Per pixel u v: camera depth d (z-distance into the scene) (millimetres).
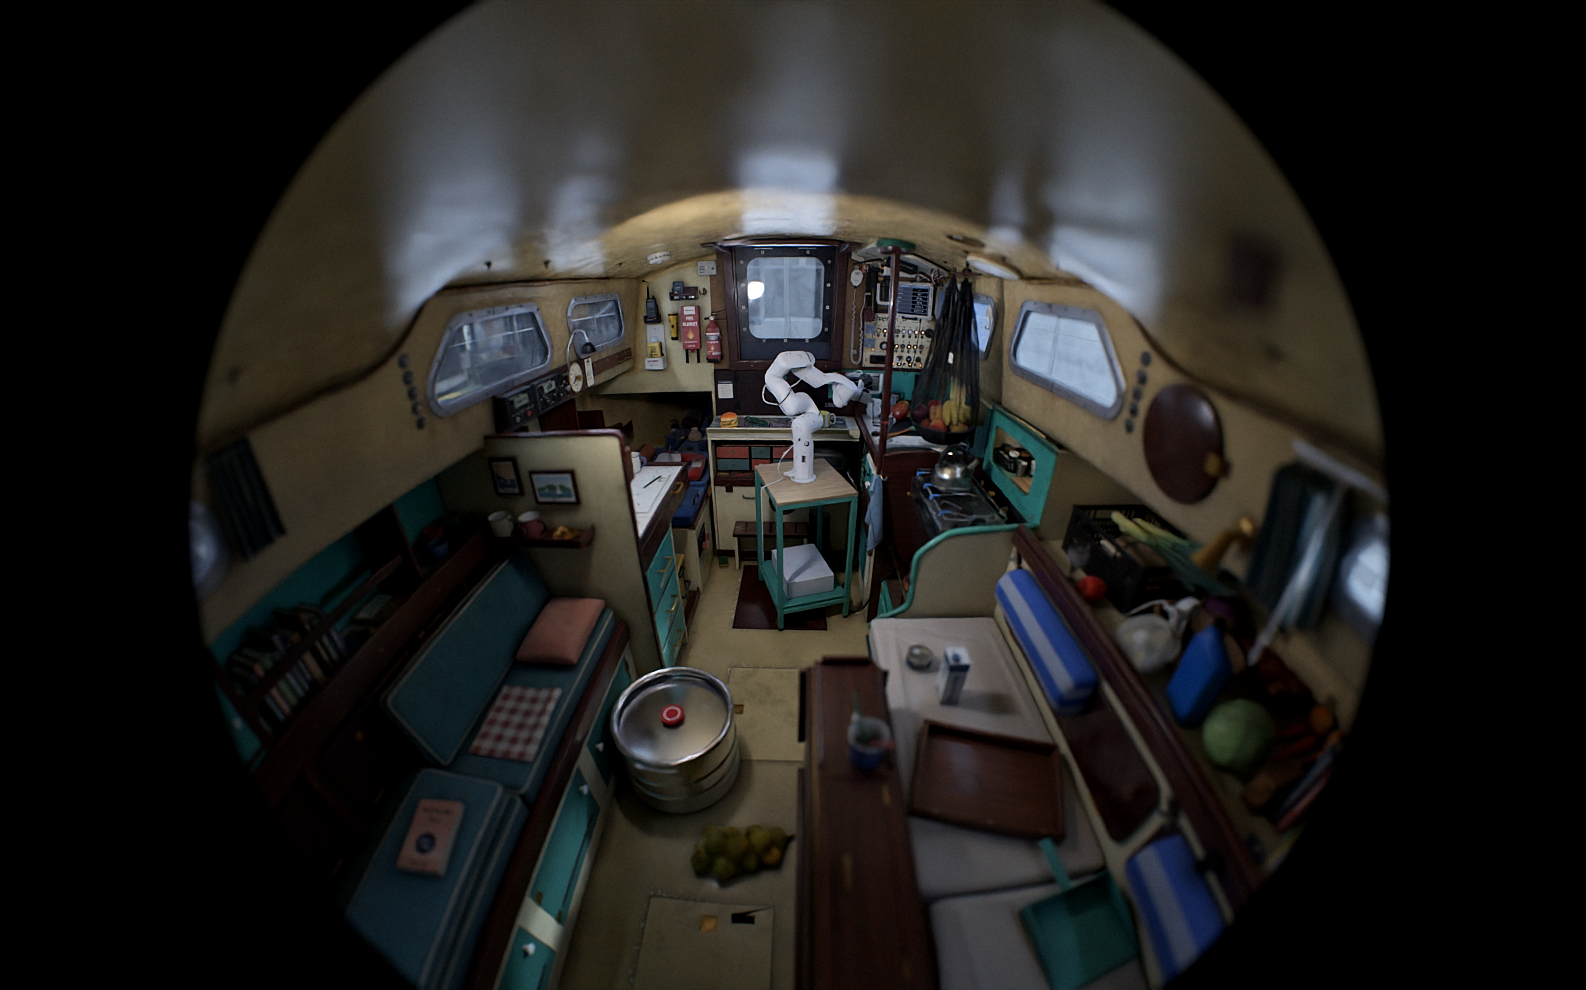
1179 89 105
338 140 137
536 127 216
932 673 1387
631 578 1610
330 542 783
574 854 1169
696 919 1151
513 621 1411
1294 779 526
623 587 1631
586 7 107
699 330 2600
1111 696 923
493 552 1509
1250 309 219
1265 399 545
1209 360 599
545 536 1471
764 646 2257
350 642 976
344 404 774
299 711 733
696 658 2176
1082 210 320
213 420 409
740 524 2809
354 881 673
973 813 959
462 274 984
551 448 1382
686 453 3105
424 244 404
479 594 1296
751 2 116
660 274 2483
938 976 663
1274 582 522
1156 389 879
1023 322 1515
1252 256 207
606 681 1484
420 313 934
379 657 944
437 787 896
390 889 648
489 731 1131
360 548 1106
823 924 640
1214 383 686
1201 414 729
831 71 175
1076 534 1352
